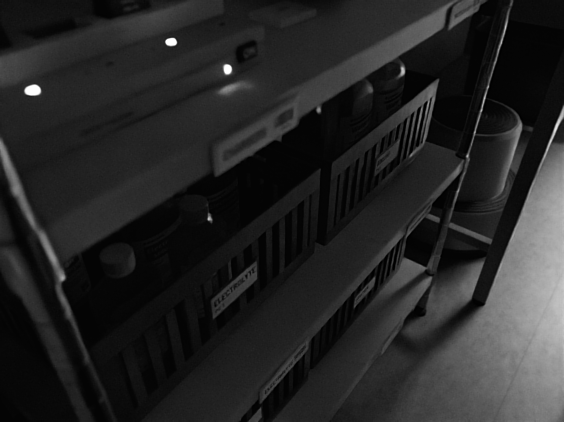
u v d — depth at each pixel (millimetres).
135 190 329
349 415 1160
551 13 960
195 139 365
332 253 828
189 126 381
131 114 374
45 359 627
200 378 641
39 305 305
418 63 2048
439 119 1460
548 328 1367
